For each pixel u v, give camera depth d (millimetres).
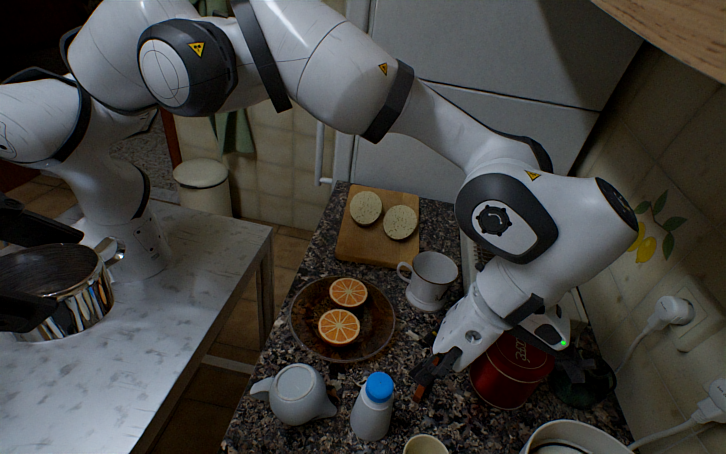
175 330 780
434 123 522
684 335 596
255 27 434
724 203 600
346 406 634
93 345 737
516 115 959
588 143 1033
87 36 541
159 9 502
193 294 850
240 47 458
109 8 513
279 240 2234
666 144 740
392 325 764
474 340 525
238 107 526
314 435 595
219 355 1661
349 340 681
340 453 581
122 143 2758
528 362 610
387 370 691
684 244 644
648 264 710
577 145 981
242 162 2109
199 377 1580
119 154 2655
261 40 436
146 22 500
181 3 522
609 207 394
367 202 995
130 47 519
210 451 1390
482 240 440
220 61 446
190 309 820
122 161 769
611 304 790
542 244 420
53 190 2301
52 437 629
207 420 1464
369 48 436
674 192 690
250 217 2341
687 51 208
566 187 415
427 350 732
